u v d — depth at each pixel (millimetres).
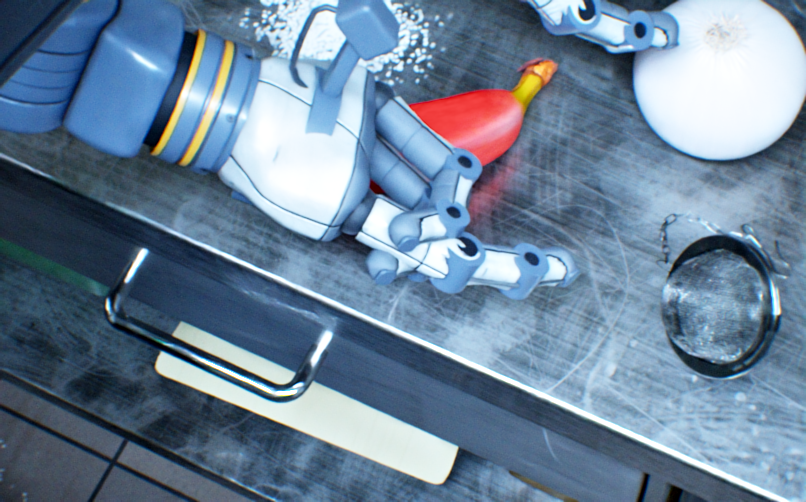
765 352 795
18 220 1018
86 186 892
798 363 831
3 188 980
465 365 840
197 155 734
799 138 885
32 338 1481
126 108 717
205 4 938
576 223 870
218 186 888
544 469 955
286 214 730
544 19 779
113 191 890
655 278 854
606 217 870
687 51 827
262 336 987
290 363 1006
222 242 874
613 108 898
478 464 1414
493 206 876
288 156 725
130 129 723
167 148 730
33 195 926
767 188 873
